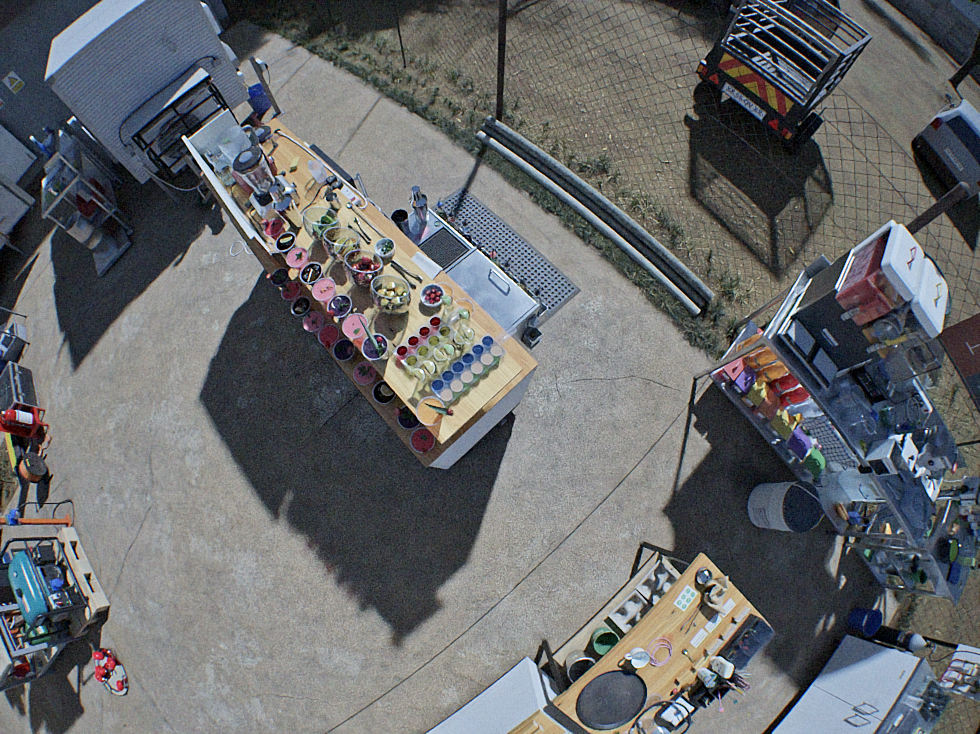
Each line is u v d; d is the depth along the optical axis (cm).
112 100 188.2
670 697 132.9
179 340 259.1
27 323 267.7
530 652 205.6
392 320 140.0
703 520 226.1
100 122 192.6
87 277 279.5
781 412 214.0
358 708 192.7
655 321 262.5
